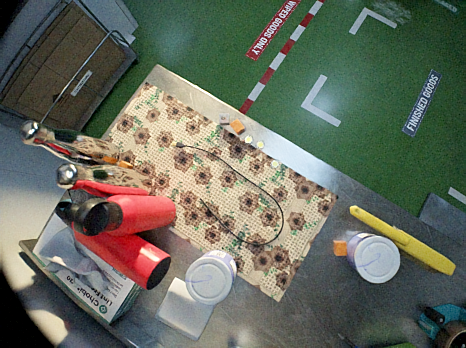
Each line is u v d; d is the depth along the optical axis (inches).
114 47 57.57
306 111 61.70
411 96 62.03
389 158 58.97
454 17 66.96
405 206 56.63
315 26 66.53
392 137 59.98
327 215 23.13
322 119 61.21
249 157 24.36
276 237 22.66
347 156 59.26
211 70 64.43
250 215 23.26
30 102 46.30
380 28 66.19
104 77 59.44
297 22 66.88
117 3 57.46
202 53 65.49
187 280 19.43
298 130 60.77
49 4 42.79
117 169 18.53
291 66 64.22
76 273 19.33
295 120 61.29
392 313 21.29
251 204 23.45
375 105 61.69
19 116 47.67
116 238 17.37
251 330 21.30
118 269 16.77
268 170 24.07
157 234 23.16
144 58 65.64
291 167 24.20
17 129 50.69
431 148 59.24
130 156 24.61
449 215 53.59
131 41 66.78
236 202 23.50
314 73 63.71
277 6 68.08
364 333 21.01
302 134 60.55
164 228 23.26
